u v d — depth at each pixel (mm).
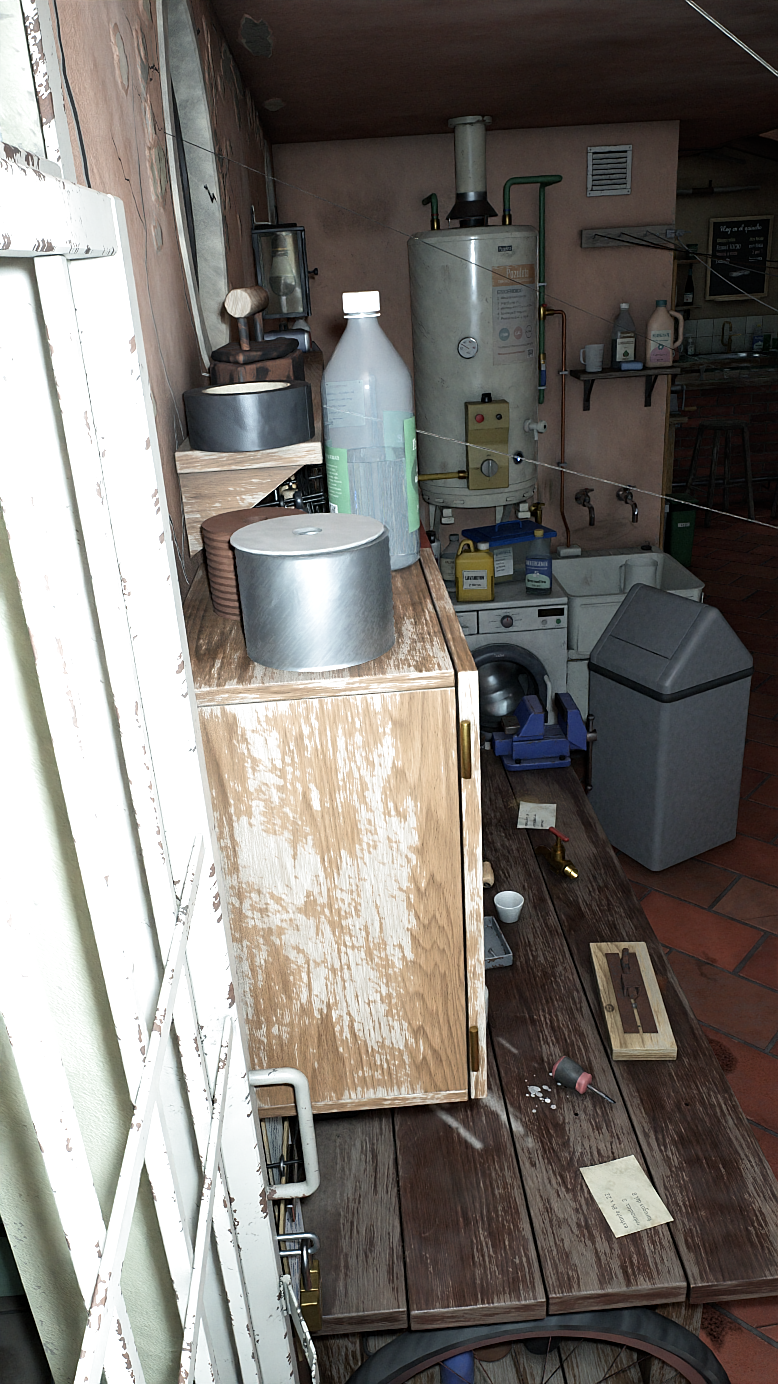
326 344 3726
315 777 730
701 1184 1209
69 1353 946
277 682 700
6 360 357
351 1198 1223
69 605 643
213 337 1414
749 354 8814
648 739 2976
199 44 1368
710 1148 1257
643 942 1607
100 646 655
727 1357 1748
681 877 3101
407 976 808
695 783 3058
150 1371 963
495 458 3305
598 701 3142
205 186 1311
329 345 3728
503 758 2240
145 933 749
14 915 323
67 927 748
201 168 1416
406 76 2354
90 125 660
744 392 7148
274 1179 1066
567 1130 1298
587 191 3555
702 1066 1385
